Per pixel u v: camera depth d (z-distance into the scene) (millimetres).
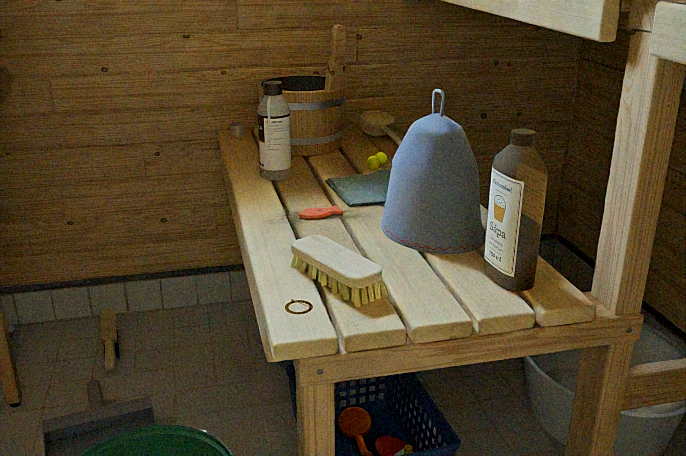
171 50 1790
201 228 1992
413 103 1993
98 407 1548
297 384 1017
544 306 1008
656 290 1800
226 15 1788
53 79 1752
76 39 1730
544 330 1007
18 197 1843
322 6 1833
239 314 2037
